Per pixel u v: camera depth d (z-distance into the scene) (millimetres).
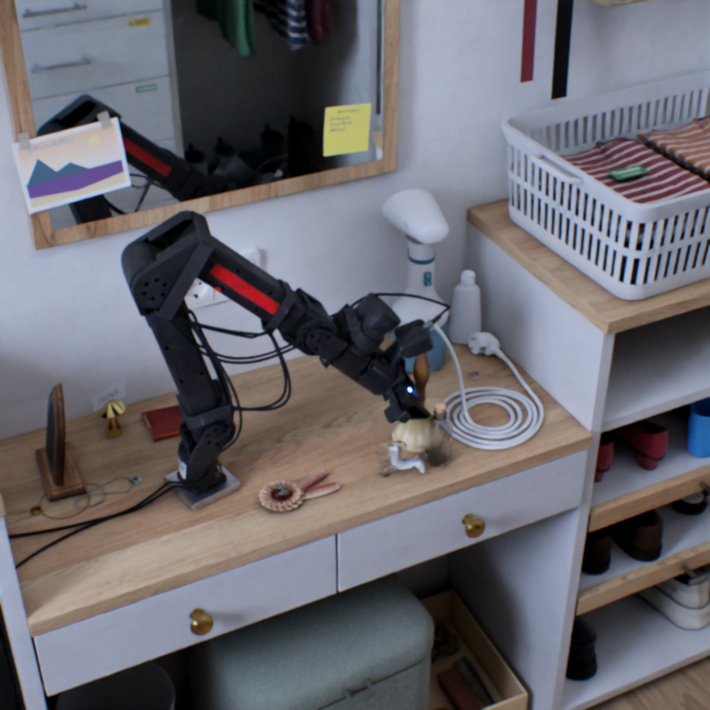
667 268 1792
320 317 1611
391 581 2038
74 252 1726
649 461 2062
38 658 1577
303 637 1925
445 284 2079
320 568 1712
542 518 1885
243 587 1661
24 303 1733
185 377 1592
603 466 2021
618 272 1740
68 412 1865
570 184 1829
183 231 1547
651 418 2206
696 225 1721
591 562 2134
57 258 1719
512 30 1867
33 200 1629
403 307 1923
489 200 2025
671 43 2025
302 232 1887
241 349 1953
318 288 1959
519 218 1941
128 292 1801
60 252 1716
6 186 1628
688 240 1730
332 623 1949
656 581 2148
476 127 1933
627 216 1671
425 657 1979
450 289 2090
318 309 1634
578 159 1913
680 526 2252
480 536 1838
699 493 2294
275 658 1891
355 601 1989
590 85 1994
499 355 1980
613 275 1750
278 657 1892
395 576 2053
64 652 1573
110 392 1804
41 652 1554
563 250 1853
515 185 1917
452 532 1803
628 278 1733
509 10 1845
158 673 2098
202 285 1853
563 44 1860
